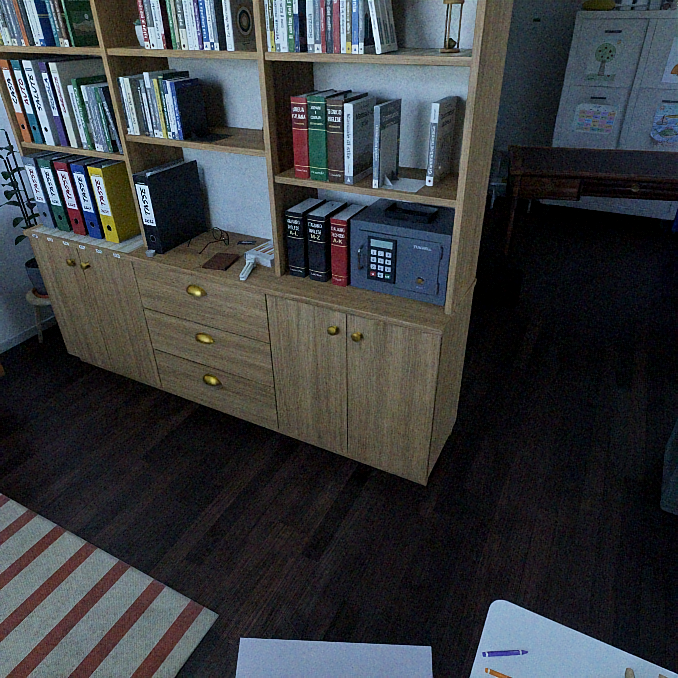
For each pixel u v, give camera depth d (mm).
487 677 1014
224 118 2105
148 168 2139
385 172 1656
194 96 1897
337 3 1432
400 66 1701
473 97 1367
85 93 2013
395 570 1779
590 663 1033
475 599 1688
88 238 2330
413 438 1925
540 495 2041
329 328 1818
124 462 2221
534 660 1039
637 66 4208
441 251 1661
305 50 1572
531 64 4573
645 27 3732
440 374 1787
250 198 2236
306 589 1725
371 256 1788
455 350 1924
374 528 1923
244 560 1819
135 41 1946
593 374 2701
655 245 4118
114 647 1569
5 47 2072
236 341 2123
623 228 4437
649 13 3679
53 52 1969
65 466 2206
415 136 1786
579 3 4220
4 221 2798
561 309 3278
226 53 1642
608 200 4360
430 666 1333
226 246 2231
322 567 1792
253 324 2029
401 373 1805
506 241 3448
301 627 1619
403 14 1624
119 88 1925
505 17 1449
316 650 1360
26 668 1522
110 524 1954
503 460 2200
